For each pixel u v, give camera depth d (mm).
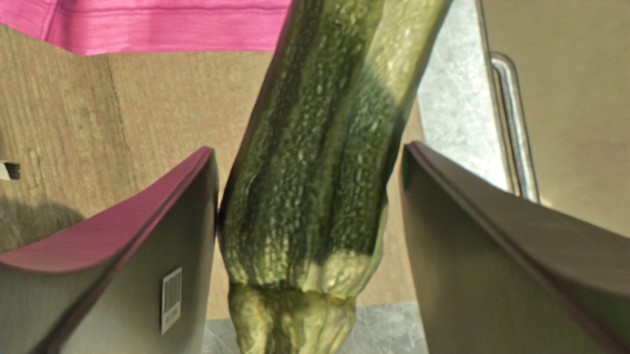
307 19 118
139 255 83
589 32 1079
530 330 68
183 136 395
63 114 418
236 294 136
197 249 120
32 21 403
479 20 338
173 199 102
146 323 87
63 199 429
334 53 116
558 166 1125
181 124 394
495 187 94
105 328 71
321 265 125
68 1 390
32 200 437
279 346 133
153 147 402
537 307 66
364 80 116
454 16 340
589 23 1077
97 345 69
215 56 380
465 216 87
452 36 342
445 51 344
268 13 362
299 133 124
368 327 383
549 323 63
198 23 374
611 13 1067
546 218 80
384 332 380
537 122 1122
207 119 388
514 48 1112
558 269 64
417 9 110
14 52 421
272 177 127
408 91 121
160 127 398
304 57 119
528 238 74
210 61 381
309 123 123
